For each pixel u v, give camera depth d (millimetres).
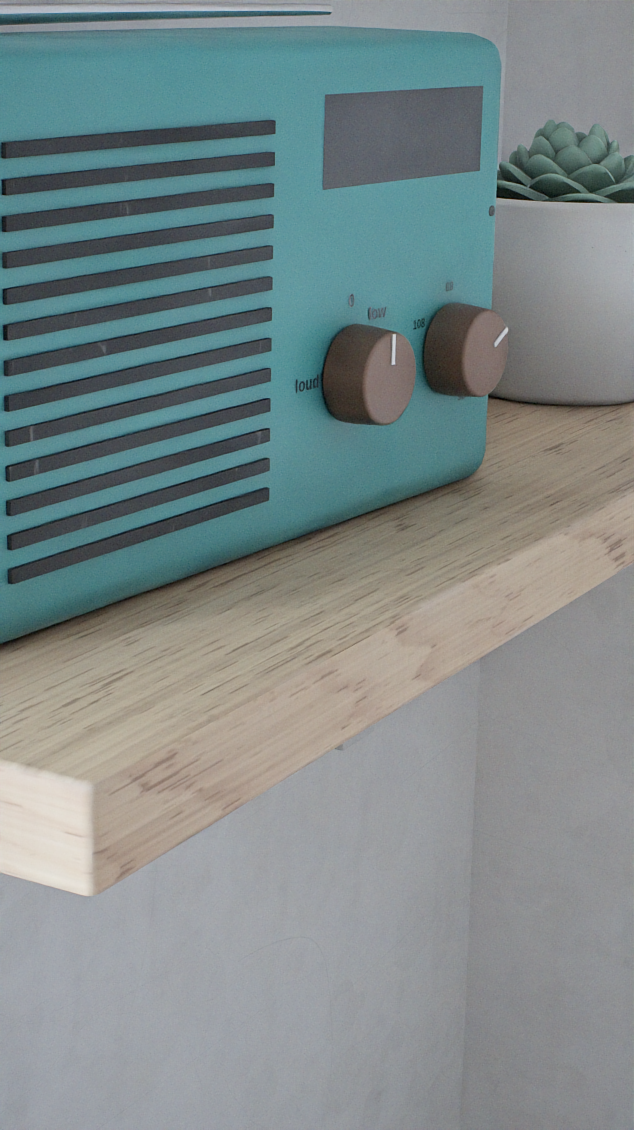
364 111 486
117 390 428
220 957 708
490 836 883
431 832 848
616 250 645
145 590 453
